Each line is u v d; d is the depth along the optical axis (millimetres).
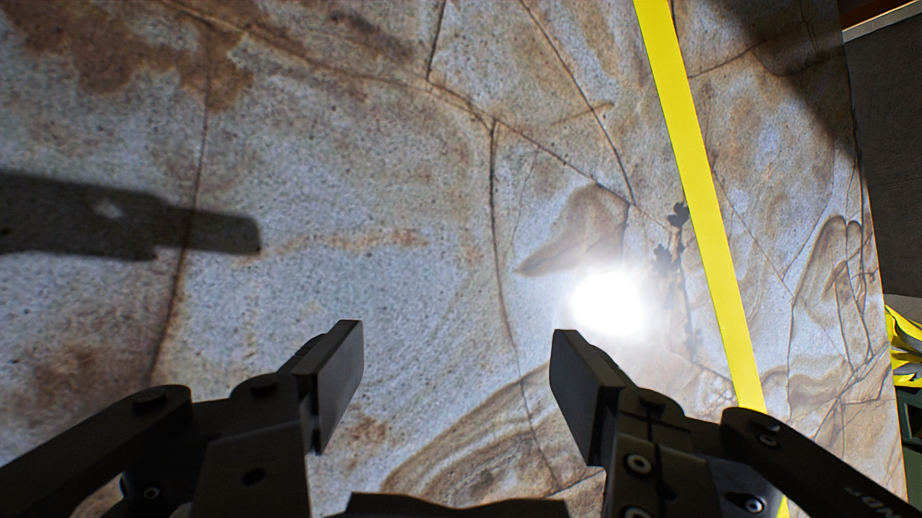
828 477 51
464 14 220
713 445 64
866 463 397
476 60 225
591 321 268
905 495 431
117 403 60
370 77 208
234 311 199
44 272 173
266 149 196
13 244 168
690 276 293
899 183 444
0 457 174
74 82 169
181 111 183
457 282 235
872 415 391
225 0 184
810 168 323
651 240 278
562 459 272
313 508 221
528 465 264
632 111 262
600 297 269
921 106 400
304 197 204
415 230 224
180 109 183
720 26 279
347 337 96
